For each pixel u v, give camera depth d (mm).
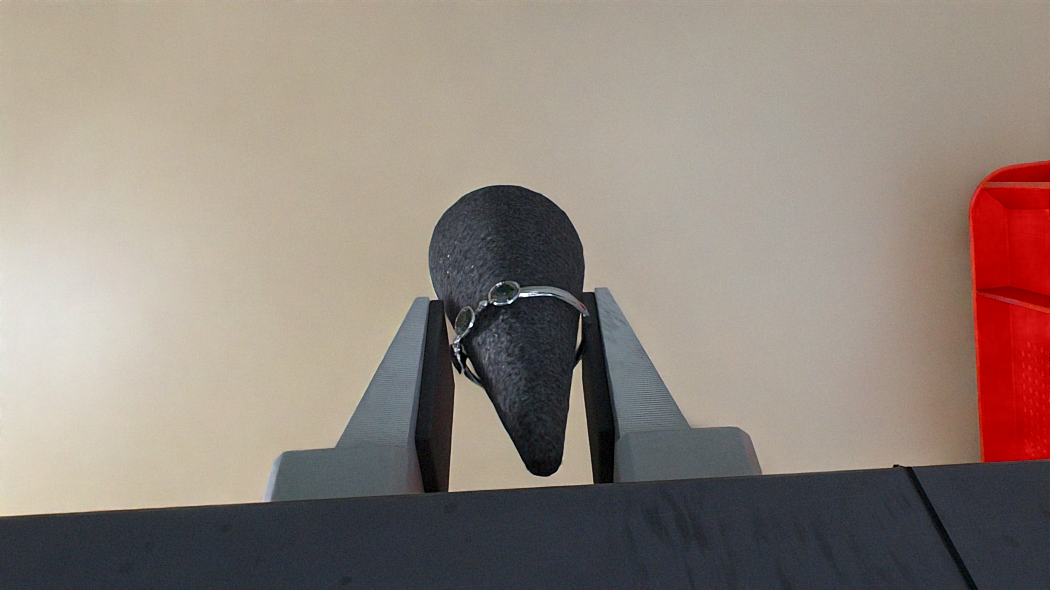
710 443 86
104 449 281
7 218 269
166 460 281
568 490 66
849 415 280
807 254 271
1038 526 62
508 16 260
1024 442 266
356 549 62
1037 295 244
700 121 265
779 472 282
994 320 266
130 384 278
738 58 262
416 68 262
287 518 65
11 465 282
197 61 262
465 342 112
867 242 271
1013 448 272
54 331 275
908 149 266
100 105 264
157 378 277
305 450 87
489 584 60
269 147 266
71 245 271
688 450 85
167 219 269
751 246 271
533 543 62
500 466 282
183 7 260
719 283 273
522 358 98
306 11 260
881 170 267
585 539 62
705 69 263
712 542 62
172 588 60
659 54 262
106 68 262
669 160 267
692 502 65
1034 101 264
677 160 267
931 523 62
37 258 271
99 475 282
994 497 64
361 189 268
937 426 280
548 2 260
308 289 273
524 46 262
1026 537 61
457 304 117
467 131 265
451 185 268
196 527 65
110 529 65
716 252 271
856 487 65
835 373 277
